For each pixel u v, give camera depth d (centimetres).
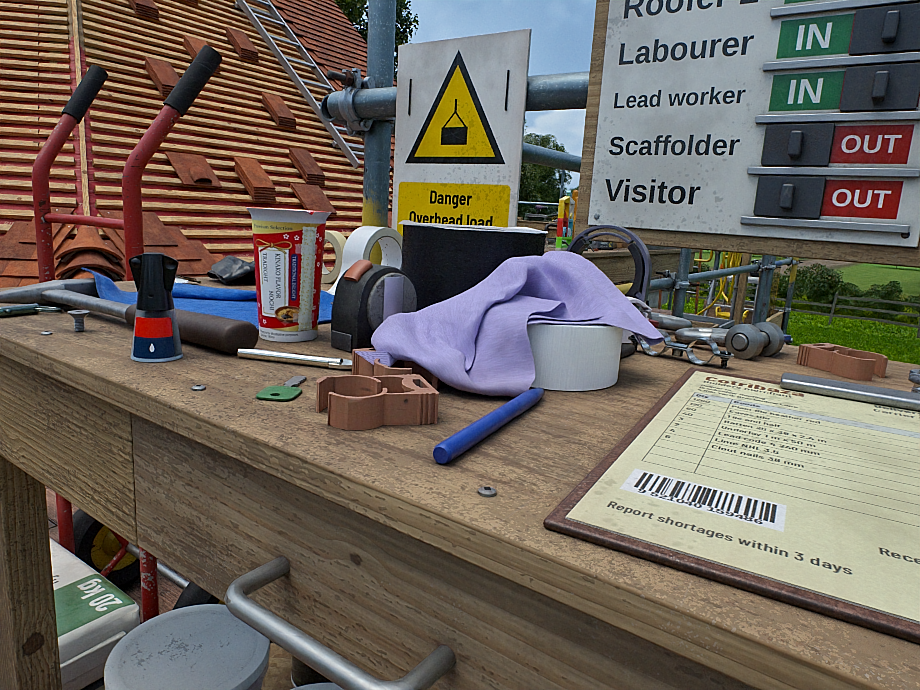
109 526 45.9
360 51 653.3
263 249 51.1
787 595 19.9
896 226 63.1
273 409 35.6
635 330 44.2
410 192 101.5
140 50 418.7
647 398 42.6
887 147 63.2
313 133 492.2
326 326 60.7
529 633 24.9
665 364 53.4
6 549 66.7
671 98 74.7
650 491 26.7
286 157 448.5
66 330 52.1
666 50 74.3
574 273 49.0
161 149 368.0
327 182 457.1
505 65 88.7
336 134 492.5
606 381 44.3
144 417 37.6
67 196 309.2
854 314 2707.2
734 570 21.0
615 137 79.2
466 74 92.6
